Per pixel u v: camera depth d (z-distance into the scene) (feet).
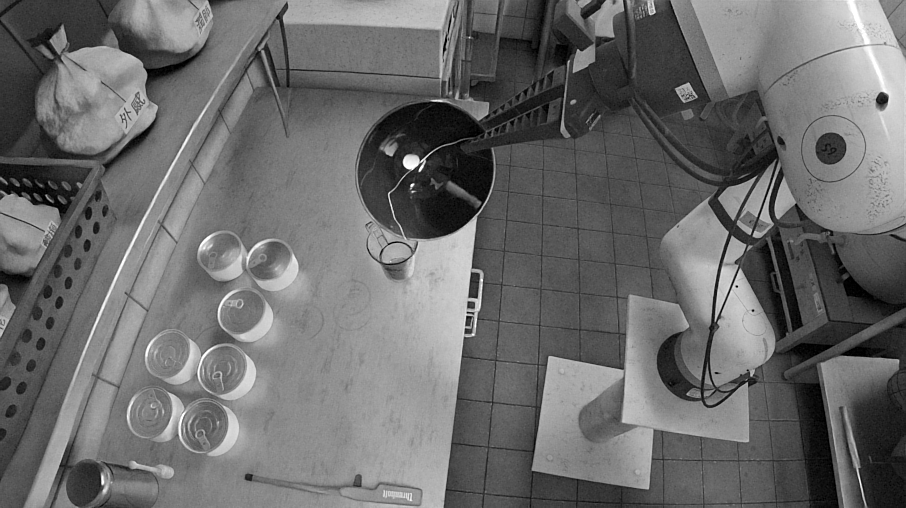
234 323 2.387
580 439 4.825
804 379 5.186
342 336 2.518
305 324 2.547
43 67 1.564
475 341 5.428
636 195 6.612
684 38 1.028
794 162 0.881
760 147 6.128
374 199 1.602
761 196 2.226
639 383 2.990
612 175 6.792
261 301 2.458
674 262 2.714
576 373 5.208
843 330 4.585
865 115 0.729
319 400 2.333
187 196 2.867
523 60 8.155
